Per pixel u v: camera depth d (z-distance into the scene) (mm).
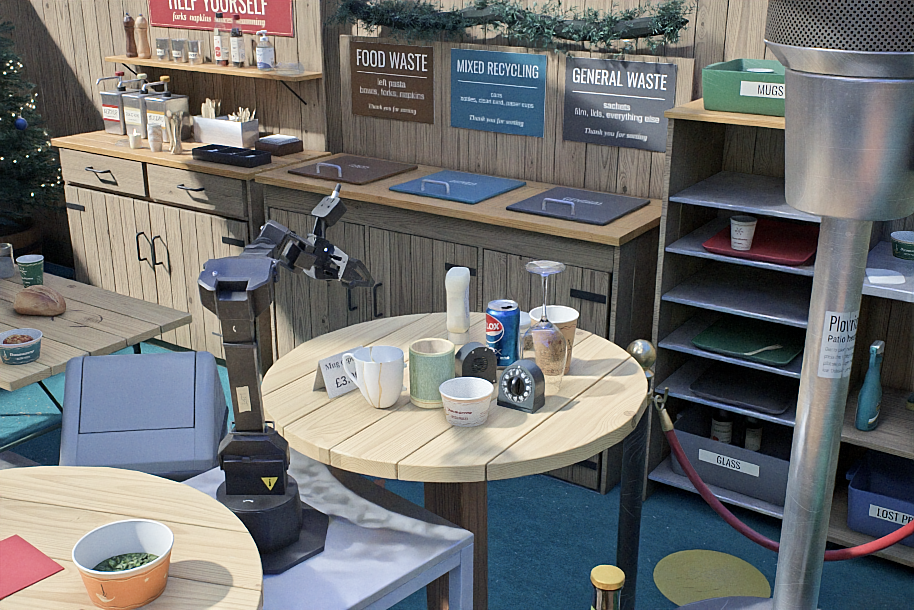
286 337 4217
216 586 1275
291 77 4244
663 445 3541
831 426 1359
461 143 4061
